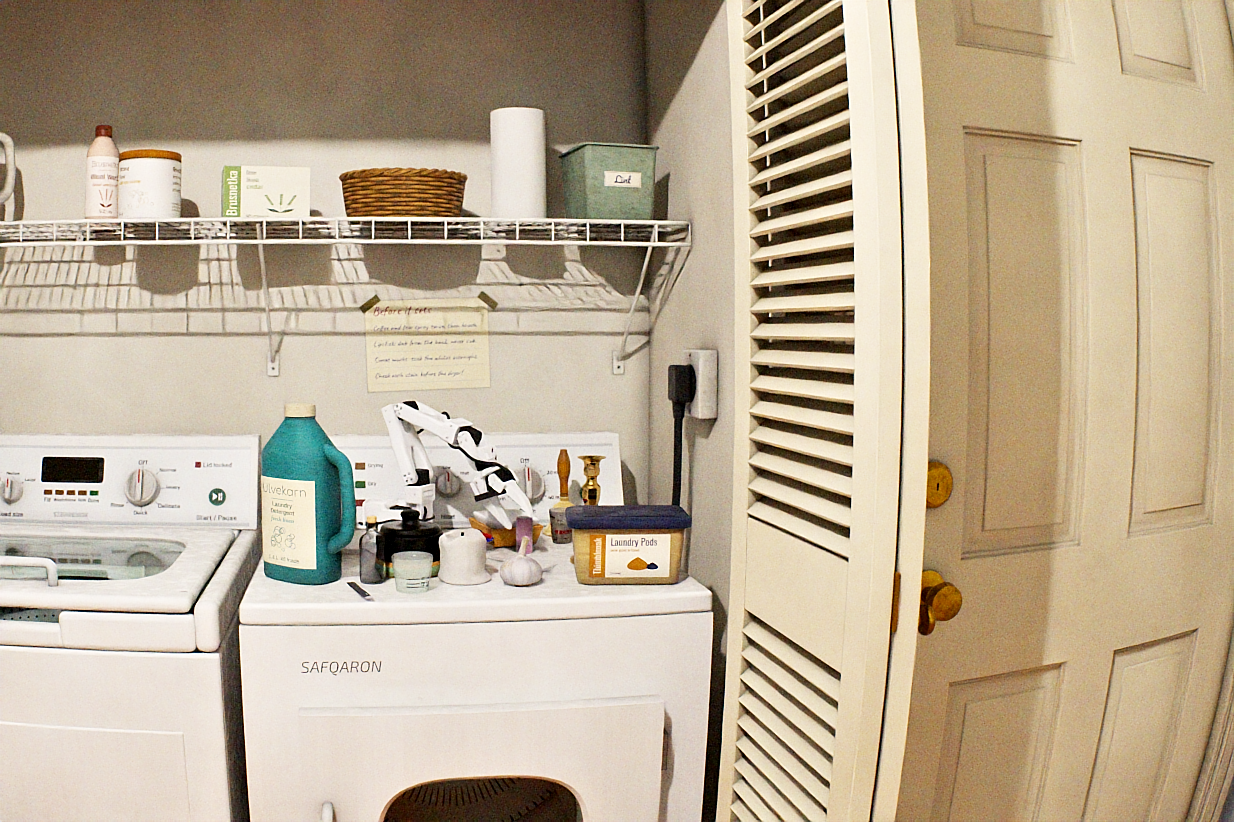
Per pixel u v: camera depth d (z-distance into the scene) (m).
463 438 1.680
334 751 1.361
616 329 2.201
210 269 2.116
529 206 1.973
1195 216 1.326
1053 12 1.300
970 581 1.287
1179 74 1.329
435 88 2.156
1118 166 1.305
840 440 1.037
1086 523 1.307
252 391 2.128
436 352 2.162
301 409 1.522
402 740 1.370
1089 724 1.318
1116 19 1.317
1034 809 1.321
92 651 1.365
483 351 2.171
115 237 2.086
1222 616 1.347
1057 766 1.314
